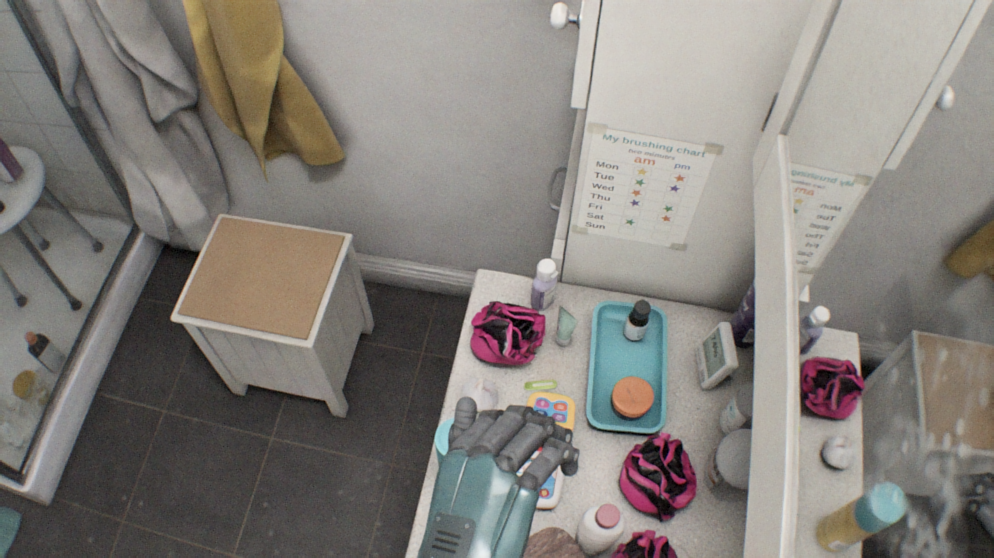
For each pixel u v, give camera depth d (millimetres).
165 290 2122
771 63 703
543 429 483
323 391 1773
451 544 439
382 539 1741
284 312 1559
